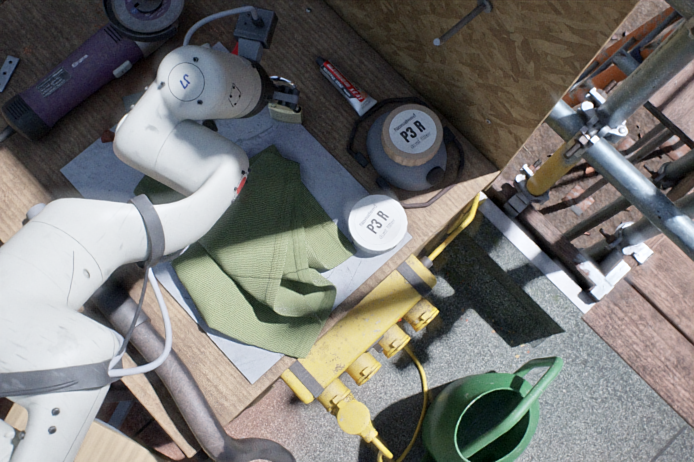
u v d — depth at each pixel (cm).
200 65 68.3
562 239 166.8
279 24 111.0
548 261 169.0
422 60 99.9
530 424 148.8
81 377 52.9
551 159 146.6
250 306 100.3
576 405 176.9
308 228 103.2
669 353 179.8
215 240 99.0
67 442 54.9
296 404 176.1
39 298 56.0
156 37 101.4
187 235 67.2
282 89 91.2
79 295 59.8
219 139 71.6
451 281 183.3
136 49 104.9
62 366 52.6
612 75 222.7
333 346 113.0
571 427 175.7
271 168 102.7
